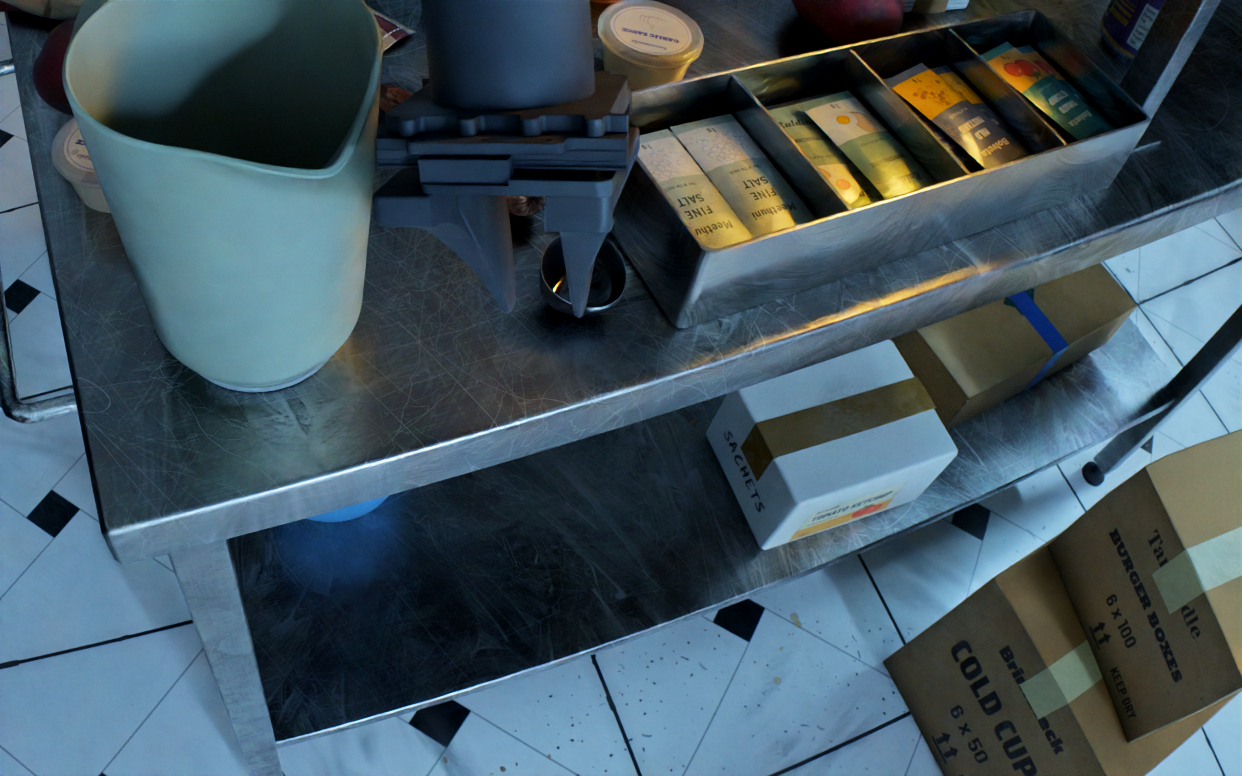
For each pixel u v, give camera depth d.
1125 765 0.706
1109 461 1.107
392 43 0.613
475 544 1.083
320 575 1.097
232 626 0.663
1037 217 0.451
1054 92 0.444
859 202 0.444
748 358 0.445
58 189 0.590
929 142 0.433
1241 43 0.499
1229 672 0.579
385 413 0.462
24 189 1.921
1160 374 0.984
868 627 1.140
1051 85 0.447
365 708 0.999
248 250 0.373
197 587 0.598
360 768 1.190
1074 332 0.966
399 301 0.499
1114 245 0.449
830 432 0.944
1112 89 0.428
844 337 0.453
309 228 0.371
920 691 1.030
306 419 0.468
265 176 0.331
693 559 1.017
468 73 0.300
